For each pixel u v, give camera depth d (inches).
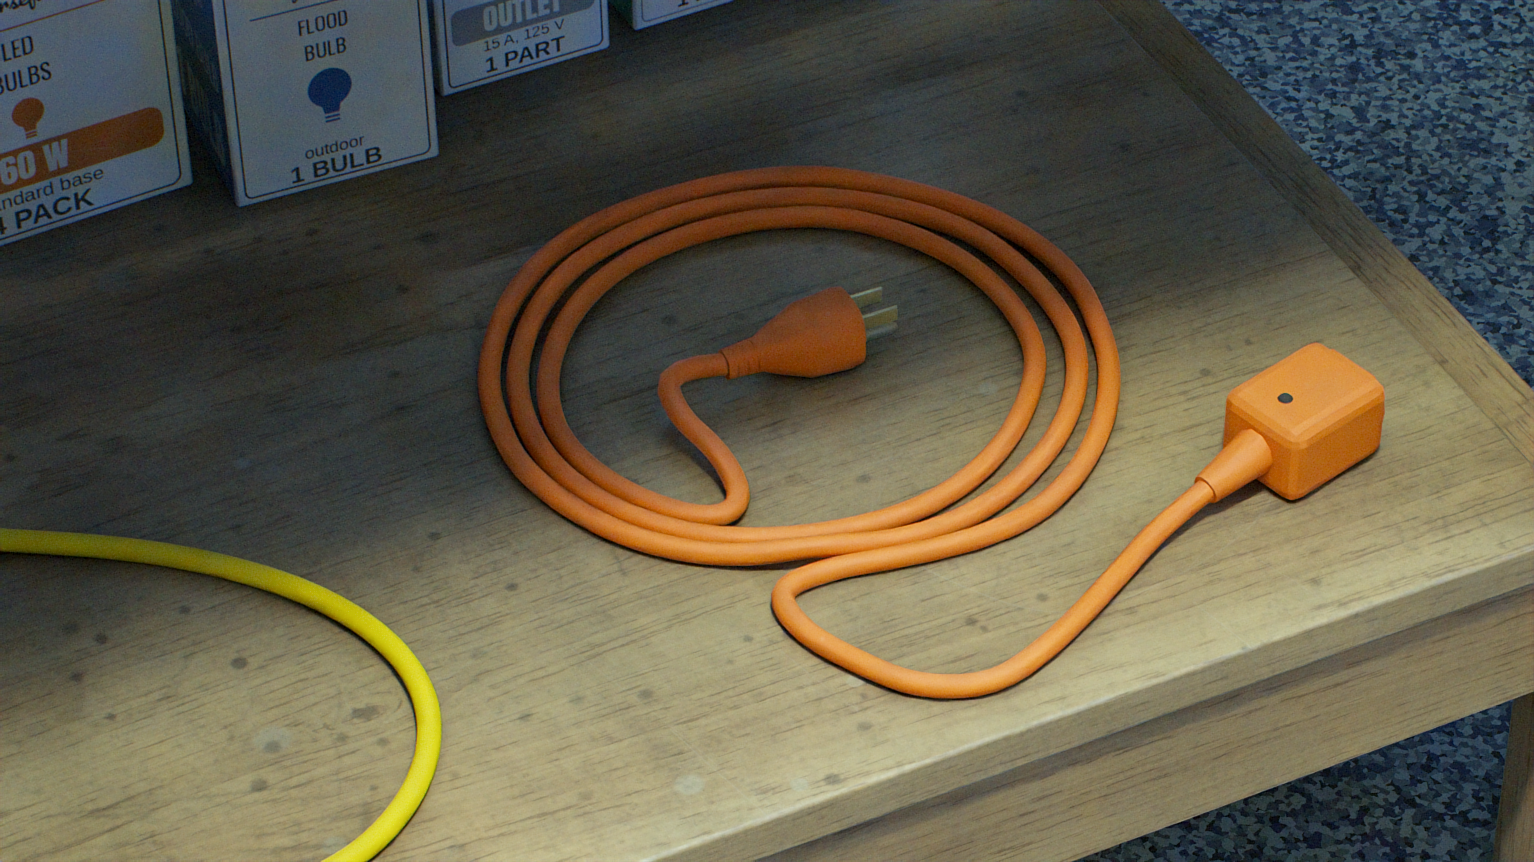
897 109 68.64
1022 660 59.10
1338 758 62.68
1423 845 69.56
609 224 65.92
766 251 65.90
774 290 65.22
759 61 69.46
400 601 59.99
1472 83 84.65
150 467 61.84
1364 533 61.72
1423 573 61.15
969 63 69.61
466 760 57.79
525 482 61.59
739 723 58.49
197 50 65.73
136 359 63.58
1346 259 67.49
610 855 56.63
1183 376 64.09
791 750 58.15
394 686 58.76
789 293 65.18
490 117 68.15
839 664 59.21
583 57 69.39
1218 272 65.91
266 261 65.34
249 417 62.71
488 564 60.60
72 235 65.67
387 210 66.34
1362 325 65.11
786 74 69.22
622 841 56.82
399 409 62.94
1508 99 84.31
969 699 58.98
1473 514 62.10
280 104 65.34
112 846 56.40
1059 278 65.46
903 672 58.84
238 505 61.31
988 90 69.09
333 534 60.94
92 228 65.81
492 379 63.00
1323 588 60.85
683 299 64.99
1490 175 82.50
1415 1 86.62
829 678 59.18
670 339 64.30
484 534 61.04
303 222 66.06
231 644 59.24
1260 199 67.27
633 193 66.84
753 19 70.30
